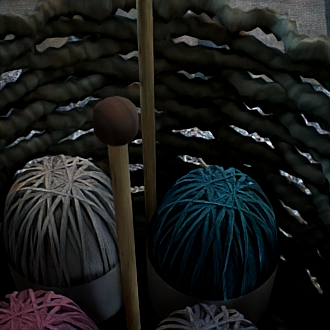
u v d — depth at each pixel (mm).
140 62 397
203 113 484
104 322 474
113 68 462
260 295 426
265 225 397
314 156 456
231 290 410
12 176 502
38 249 399
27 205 395
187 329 345
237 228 387
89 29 443
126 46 456
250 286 416
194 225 388
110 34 445
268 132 464
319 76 415
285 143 468
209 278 402
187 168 527
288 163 469
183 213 392
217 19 727
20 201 398
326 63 405
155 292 443
